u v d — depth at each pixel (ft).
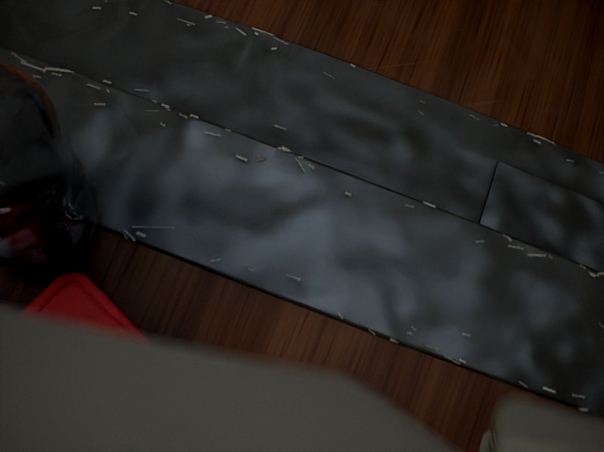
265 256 0.798
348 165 0.910
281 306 0.787
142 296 0.781
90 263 0.786
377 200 0.823
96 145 0.820
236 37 0.948
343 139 0.918
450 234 0.817
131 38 0.939
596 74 0.973
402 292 0.797
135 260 0.790
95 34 0.938
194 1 0.962
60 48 0.929
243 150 0.829
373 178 0.907
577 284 0.811
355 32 0.963
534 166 0.926
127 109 0.833
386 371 0.776
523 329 0.794
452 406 0.770
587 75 0.971
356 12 0.972
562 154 0.933
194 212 0.806
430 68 0.956
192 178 0.816
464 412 0.769
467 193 0.910
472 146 0.927
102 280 0.782
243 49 0.944
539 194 0.911
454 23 0.978
